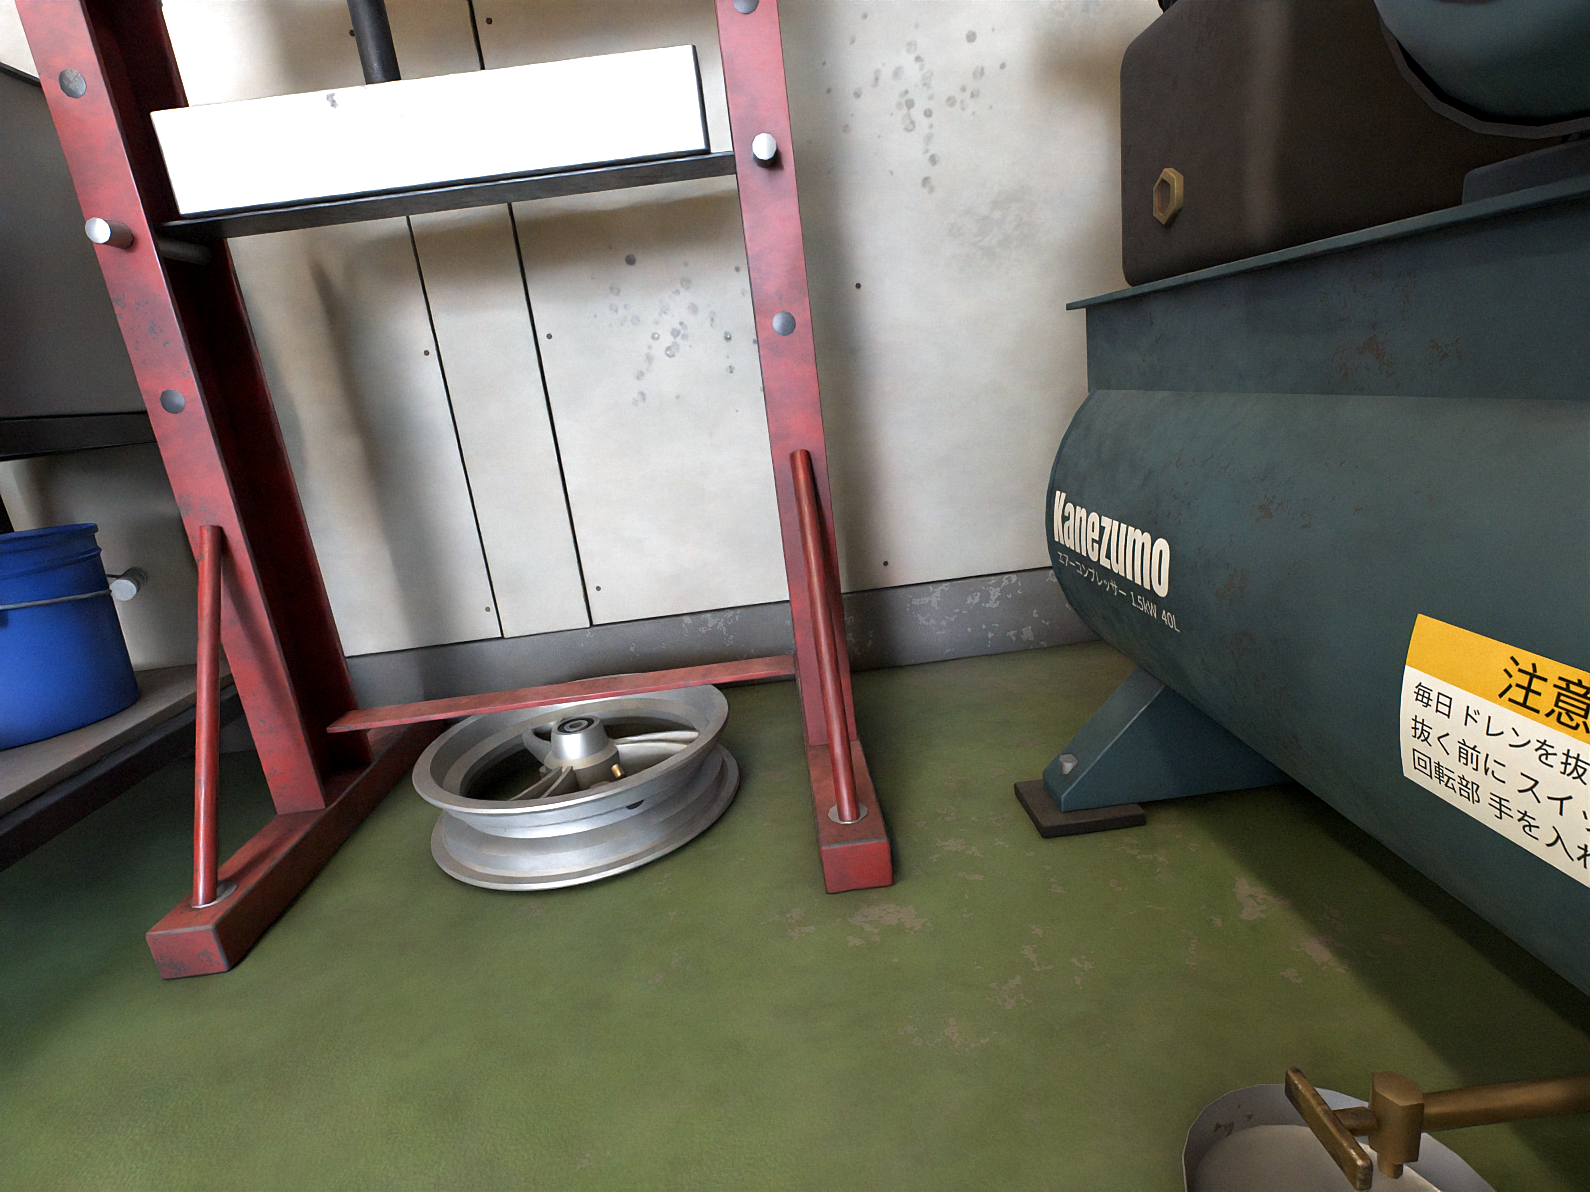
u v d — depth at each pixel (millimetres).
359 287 870
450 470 923
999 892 561
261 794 869
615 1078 448
